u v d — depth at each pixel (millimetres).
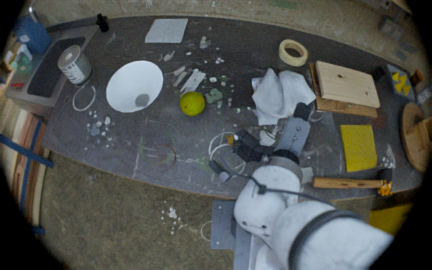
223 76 658
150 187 1308
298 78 585
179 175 514
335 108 596
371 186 446
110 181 1309
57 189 1223
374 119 590
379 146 539
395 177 477
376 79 664
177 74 663
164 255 1075
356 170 506
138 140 556
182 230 1173
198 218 1217
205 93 629
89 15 814
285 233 146
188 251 1100
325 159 530
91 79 660
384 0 457
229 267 1042
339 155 533
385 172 442
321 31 758
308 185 496
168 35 744
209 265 1050
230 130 574
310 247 116
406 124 528
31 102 655
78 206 1184
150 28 779
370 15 579
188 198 1282
